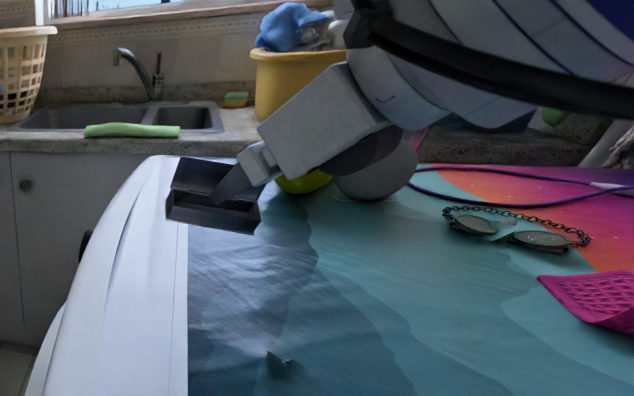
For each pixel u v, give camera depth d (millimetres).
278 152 230
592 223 372
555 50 136
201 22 1304
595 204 404
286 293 315
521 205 407
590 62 136
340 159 219
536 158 742
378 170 415
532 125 819
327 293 311
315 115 207
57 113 1526
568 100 118
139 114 1411
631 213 383
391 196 449
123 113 1436
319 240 384
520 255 335
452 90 159
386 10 164
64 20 1541
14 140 1130
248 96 1352
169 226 440
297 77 888
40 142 1103
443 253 347
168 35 1358
